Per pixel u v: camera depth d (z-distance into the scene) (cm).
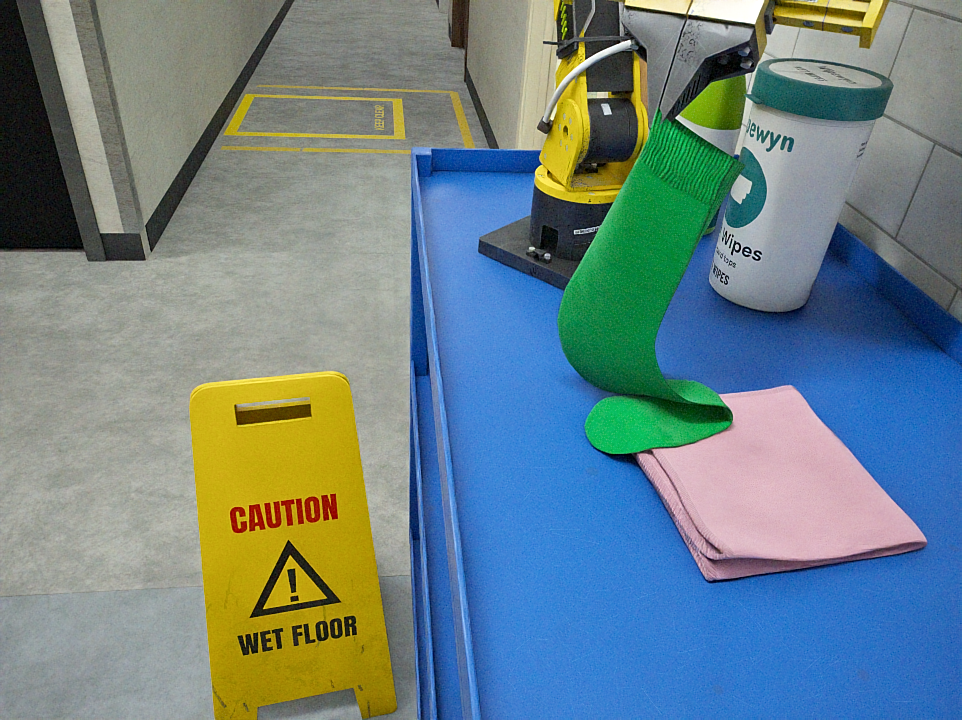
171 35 280.0
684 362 60.3
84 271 237.9
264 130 364.5
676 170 42.8
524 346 60.9
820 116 57.3
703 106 74.3
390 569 146.9
